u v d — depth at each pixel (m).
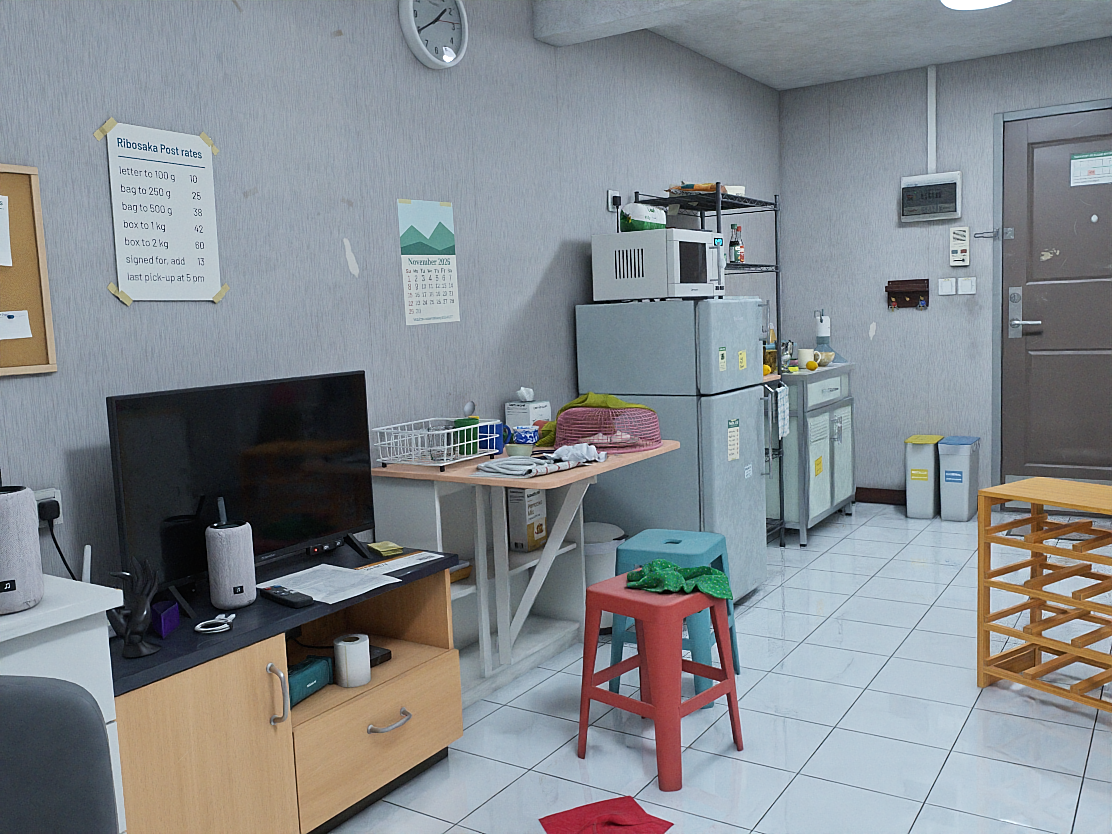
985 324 5.075
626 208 3.660
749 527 3.735
